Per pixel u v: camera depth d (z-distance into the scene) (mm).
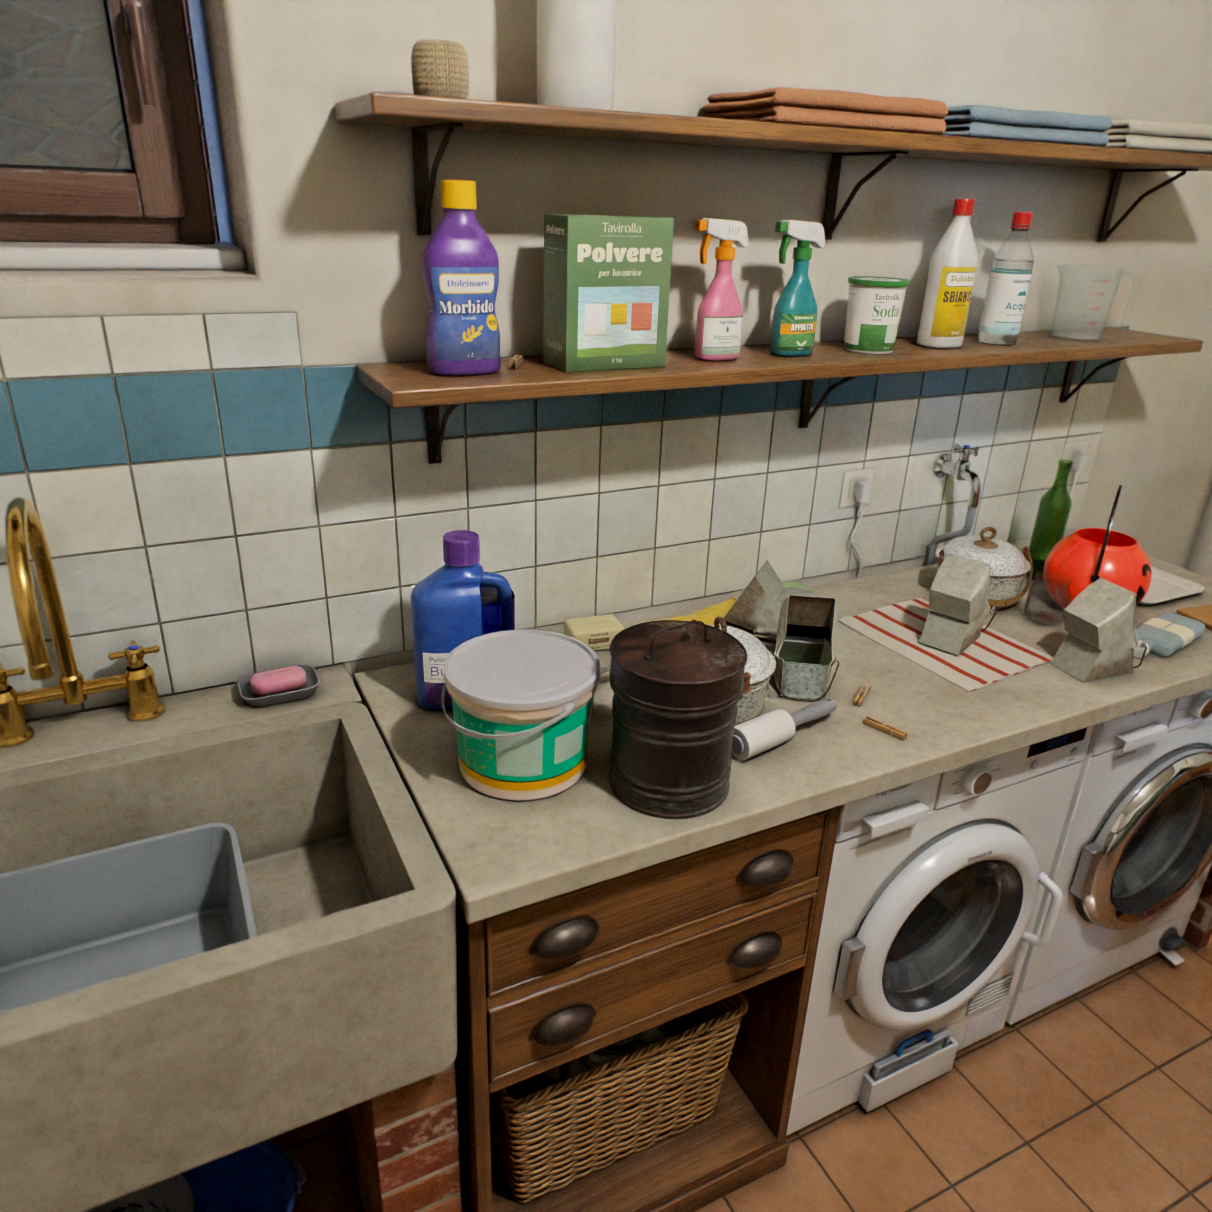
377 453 1500
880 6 1601
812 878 1433
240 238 1427
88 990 954
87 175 1357
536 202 1464
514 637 1364
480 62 1350
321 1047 1080
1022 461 2220
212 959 996
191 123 1407
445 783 1302
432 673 1446
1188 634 1769
